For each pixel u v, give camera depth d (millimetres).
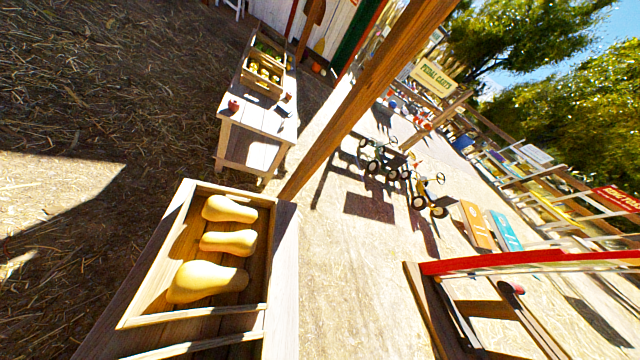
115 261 1076
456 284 2483
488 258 1765
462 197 4693
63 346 902
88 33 1899
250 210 778
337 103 4307
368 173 3093
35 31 1675
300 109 3205
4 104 1305
